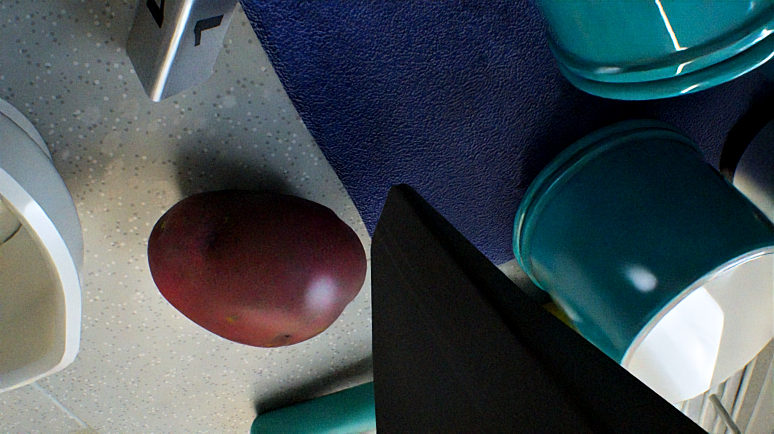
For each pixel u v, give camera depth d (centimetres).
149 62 18.2
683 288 18.2
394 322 7.6
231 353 31.2
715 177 21.5
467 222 29.1
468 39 22.9
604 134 23.9
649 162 22.2
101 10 19.0
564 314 24.2
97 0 18.7
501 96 24.9
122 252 25.5
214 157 23.6
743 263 18.1
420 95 24.0
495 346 5.7
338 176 25.5
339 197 26.4
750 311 20.3
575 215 22.8
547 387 5.0
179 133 22.6
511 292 6.2
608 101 26.5
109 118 21.5
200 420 34.3
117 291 26.7
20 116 20.0
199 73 20.2
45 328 19.6
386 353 7.7
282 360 32.6
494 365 5.7
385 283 8.0
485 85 24.4
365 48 22.1
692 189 20.6
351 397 33.2
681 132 24.9
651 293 19.0
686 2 13.6
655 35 14.7
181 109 22.0
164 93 18.4
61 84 20.2
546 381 5.1
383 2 21.2
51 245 16.2
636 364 20.2
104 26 19.3
